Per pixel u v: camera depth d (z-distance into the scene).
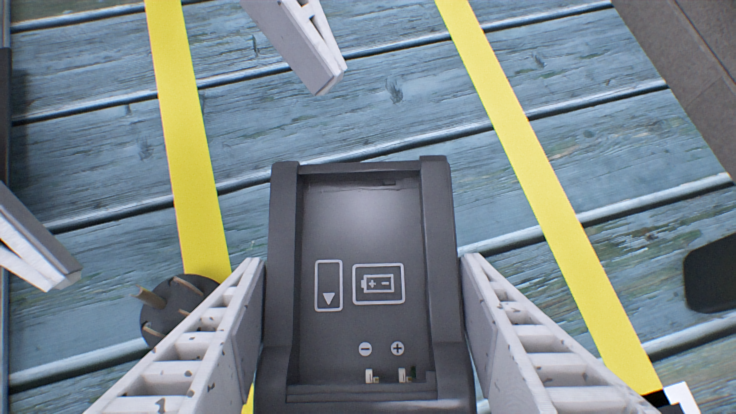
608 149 0.440
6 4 0.462
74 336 0.344
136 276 0.365
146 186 0.397
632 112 0.459
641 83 0.475
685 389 0.353
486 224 0.401
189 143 0.416
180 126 0.423
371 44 0.476
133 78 0.442
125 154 0.408
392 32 0.485
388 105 0.446
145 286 0.362
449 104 0.451
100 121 0.421
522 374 0.078
